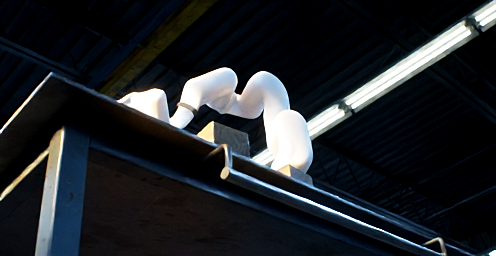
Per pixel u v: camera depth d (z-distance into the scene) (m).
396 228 1.402
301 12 5.239
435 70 5.046
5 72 5.674
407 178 7.833
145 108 1.660
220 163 1.114
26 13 5.074
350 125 6.708
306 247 1.455
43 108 0.947
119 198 1.200
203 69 5.838
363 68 5.924
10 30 5.222
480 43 5.699
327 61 5.852
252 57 5.740
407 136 6.967
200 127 5.452
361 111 6.567
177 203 1.231
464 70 6.064
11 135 1.001
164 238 1.364
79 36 5.331
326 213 1.099
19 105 6.077
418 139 7.036
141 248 1.403
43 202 0.885
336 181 7.759
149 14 5.145
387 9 5.286
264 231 1.365
